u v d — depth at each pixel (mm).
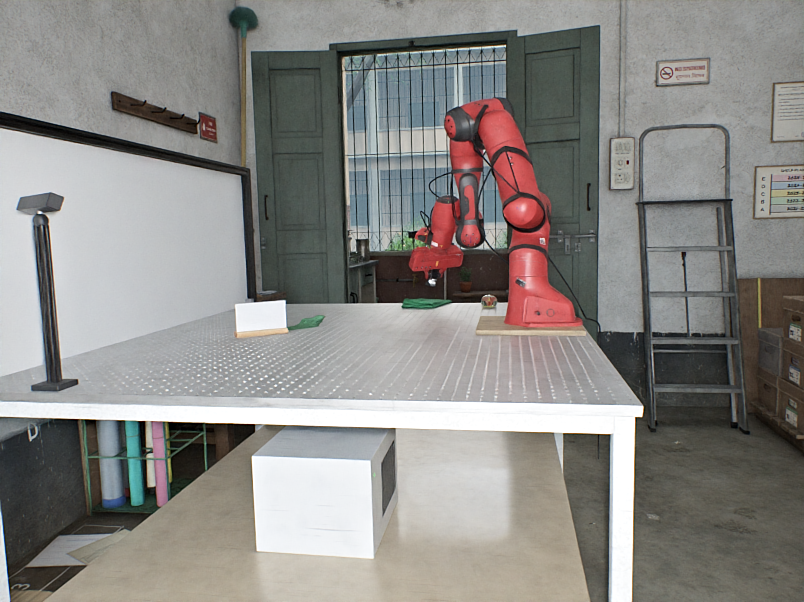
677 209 3514
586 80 3383
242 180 2597
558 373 1270
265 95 3683
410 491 1977
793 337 2924
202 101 3355
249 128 3857
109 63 2569
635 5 3432
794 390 2904
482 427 1088
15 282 1409
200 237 2253
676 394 3627
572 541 1638
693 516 2258
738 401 3201
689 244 3525
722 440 3041
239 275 2576
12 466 2052
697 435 3121
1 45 2018
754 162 3424
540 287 1800
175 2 3087
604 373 1260
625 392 1113
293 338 1775
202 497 1971
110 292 1744
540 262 1799
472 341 1657
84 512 2399
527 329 1739
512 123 1801
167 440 2526
